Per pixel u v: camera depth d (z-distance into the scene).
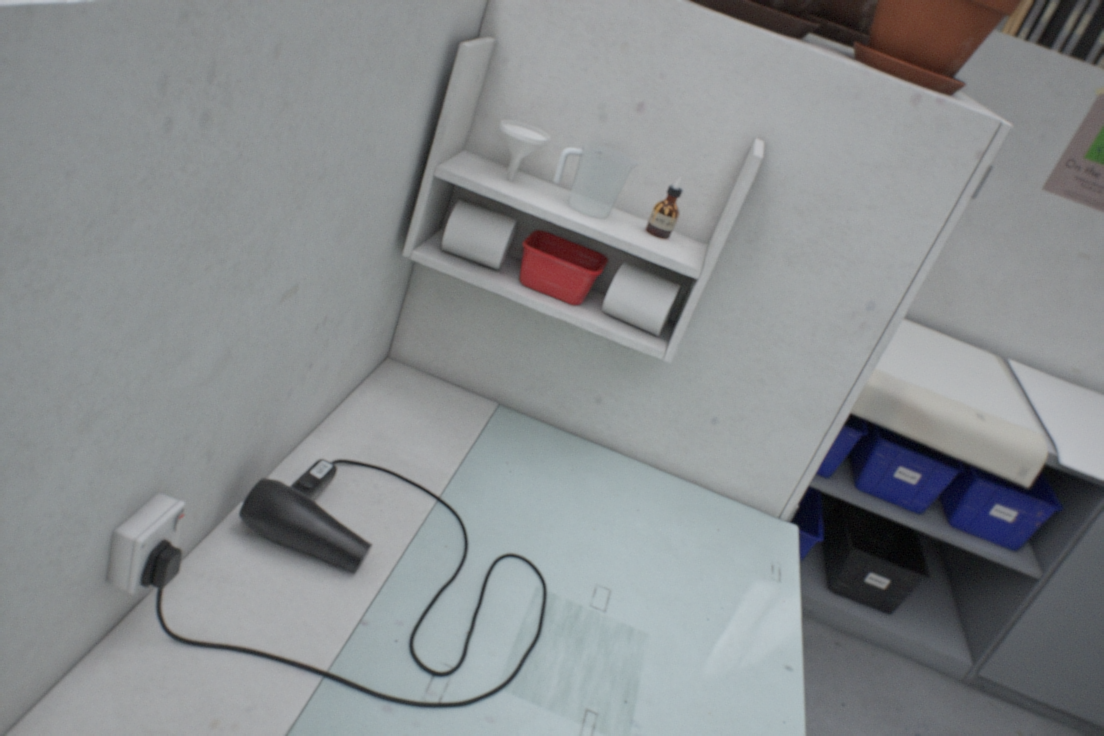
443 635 1.271
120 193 0.773
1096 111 2.914
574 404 1.840
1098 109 2.910
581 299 1.616
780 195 1.584
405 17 1.238
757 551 1.700
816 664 2.859
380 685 1.163
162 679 1.072
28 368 0.748
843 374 1.683
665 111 1.574
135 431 0.969
